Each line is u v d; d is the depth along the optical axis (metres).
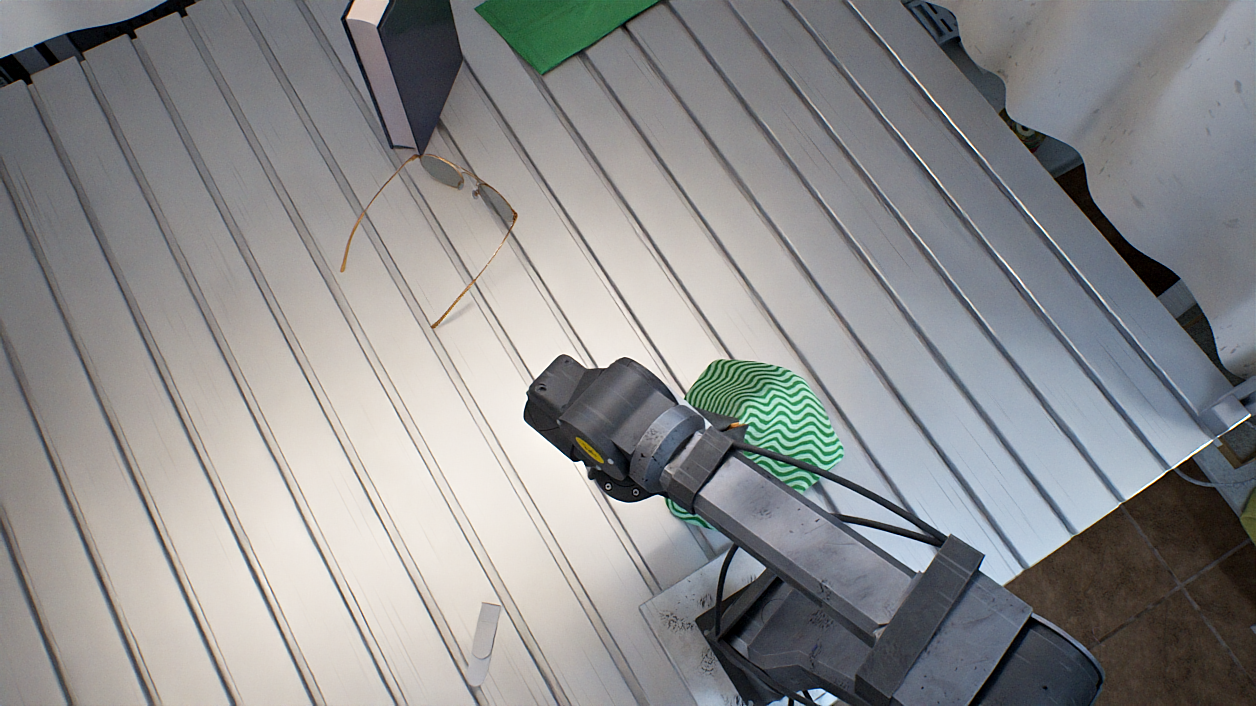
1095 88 1.027
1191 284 1.045
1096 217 2.096
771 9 1.174
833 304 1.036
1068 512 0.960
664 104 1.120
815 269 1.049
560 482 0.958
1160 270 2.054
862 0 1.182
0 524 0.934
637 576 0.927
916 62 1.151
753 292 1.047
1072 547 1.837
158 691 0.879
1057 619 1.788
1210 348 1.761
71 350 0.994
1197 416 1.003
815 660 0.680
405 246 1.047
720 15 1.168
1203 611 1.799
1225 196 0.935
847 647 0.668
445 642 0.906
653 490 0.603
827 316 1.029
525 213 1.065
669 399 0.614
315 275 1.032
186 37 1.138
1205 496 1.879
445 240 1.064
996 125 1.122
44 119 1.107
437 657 0.896
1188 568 1.828
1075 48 0.997
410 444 0.968
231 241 1.044
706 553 0.948
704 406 0.946
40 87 1.108
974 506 0.972
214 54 1.130
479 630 0.902
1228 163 0.903
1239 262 0.970
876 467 0.984
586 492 0.955
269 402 0.980
